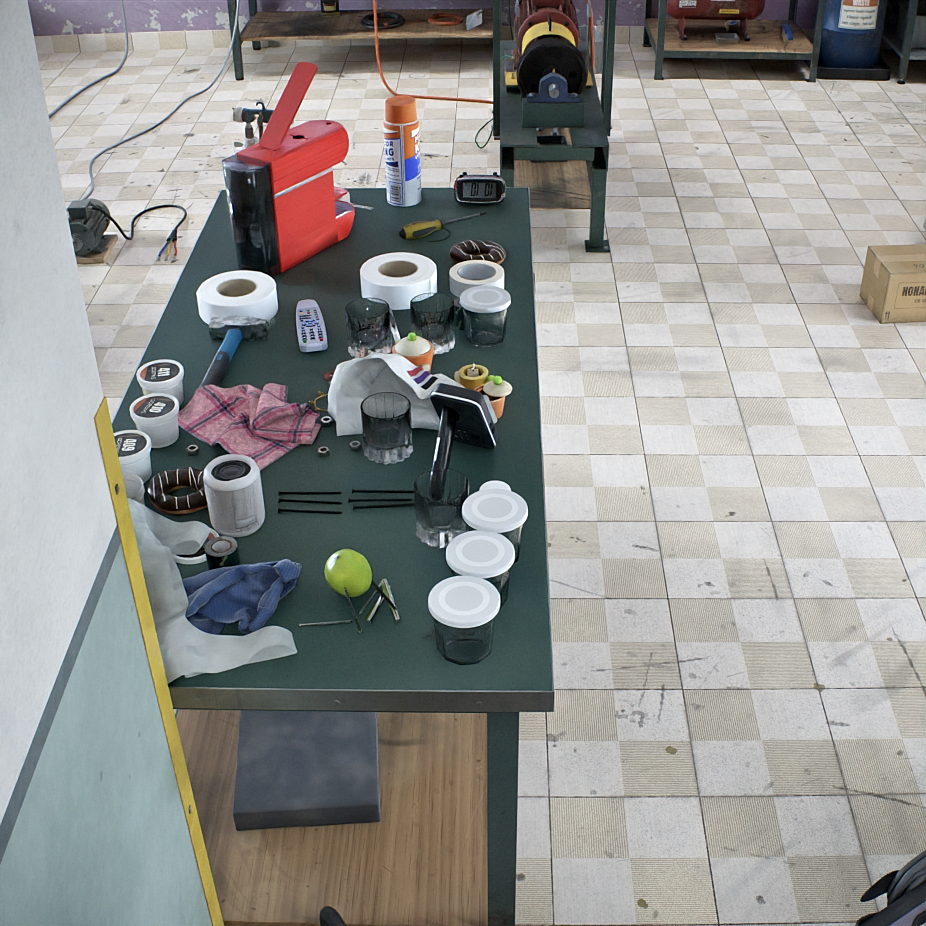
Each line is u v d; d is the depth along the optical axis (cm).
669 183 508.1
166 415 207.6
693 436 355.8
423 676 166.3
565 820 245.1
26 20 102.9
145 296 431.0
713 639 287.1
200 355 236.8
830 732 262.8
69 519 116.1
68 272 115.3
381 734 238.3
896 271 399.6
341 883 210.2
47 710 109.8
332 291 257.7
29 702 105.5
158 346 239.9
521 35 481.8
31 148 105.1
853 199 494.9
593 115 453.9
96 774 123.4
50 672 110.7
